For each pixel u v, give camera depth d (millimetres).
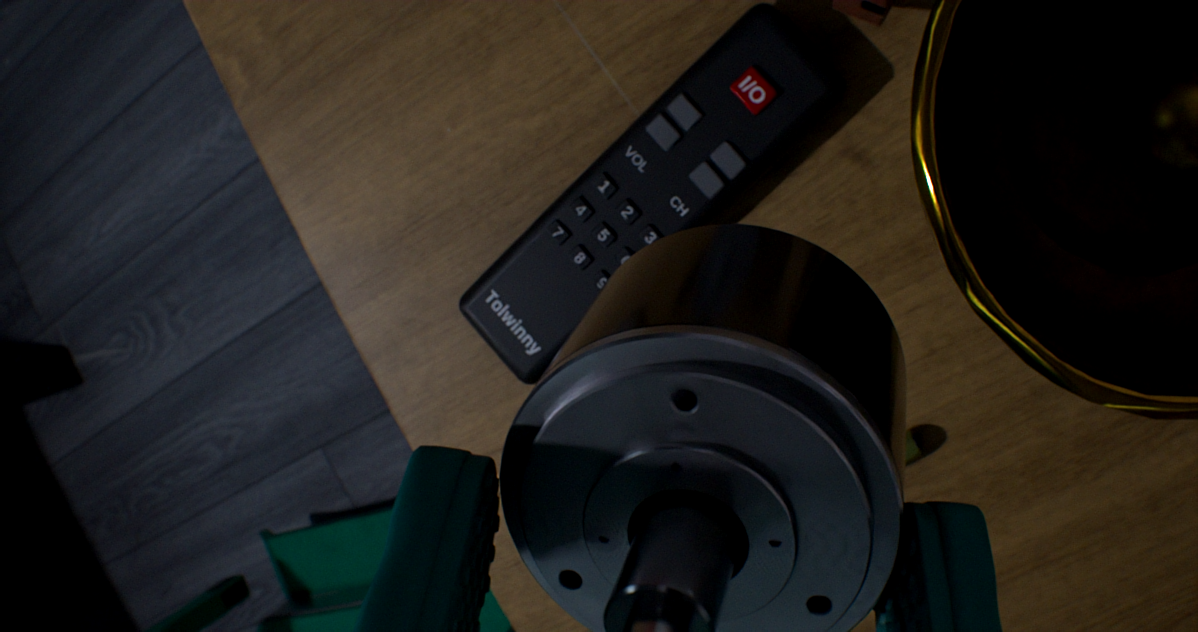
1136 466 334
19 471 1603
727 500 133
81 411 1526
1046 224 275
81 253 1466
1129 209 274
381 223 402
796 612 139
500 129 380
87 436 1532
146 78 1373
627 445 135
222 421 1437
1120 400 203
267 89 407
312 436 1393
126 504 1532
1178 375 213
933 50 202
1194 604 335
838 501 130
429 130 389
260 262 1366
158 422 1477
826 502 131
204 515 1483
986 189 248
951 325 345
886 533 134
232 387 1420
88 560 1588
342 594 1219
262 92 408
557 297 366
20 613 1549
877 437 129
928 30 202
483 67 378
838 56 340
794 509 132
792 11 341
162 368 1455
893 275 348
